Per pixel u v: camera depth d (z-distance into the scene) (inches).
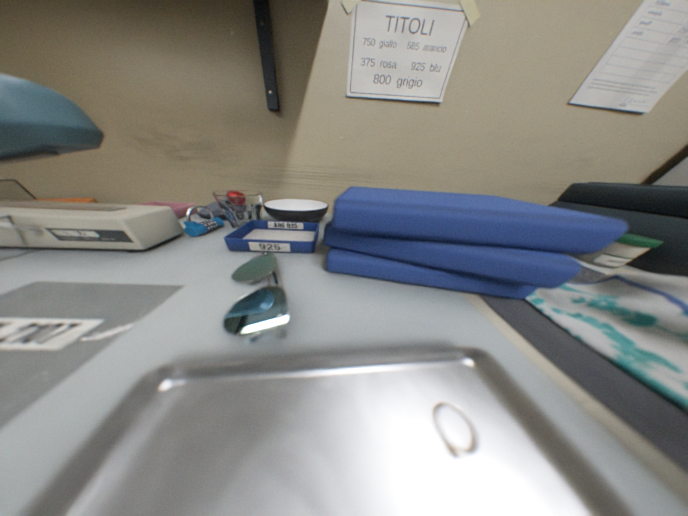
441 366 4.51
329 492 2.65
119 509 2.42
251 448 3.02
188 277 7.52
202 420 3.31
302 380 4.03
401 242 6.54
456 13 11.29
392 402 3.74
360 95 13.64
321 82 13.15
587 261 11.38
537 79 13.60
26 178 16.53
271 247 9.76
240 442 3.07
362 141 15.81
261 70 12.59
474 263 6.00
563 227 4.96
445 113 14.74
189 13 10.83
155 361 4.33
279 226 13.09
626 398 4.16
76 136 6.67
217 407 3.49
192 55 11.97
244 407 3.52
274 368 4.05
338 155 16.47
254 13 10.95
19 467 2.77
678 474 3.11
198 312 5.81
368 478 2.79
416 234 5.86
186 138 15.05
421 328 5.75
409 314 6.29
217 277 7.64
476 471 2.93
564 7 11.36
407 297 7.16
